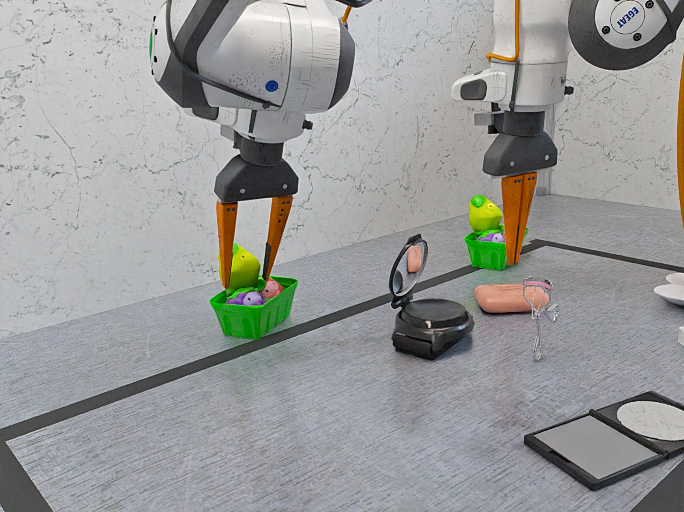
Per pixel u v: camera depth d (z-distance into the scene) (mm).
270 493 516
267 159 723
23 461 572
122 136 899
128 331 853
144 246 952
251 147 716
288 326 849
